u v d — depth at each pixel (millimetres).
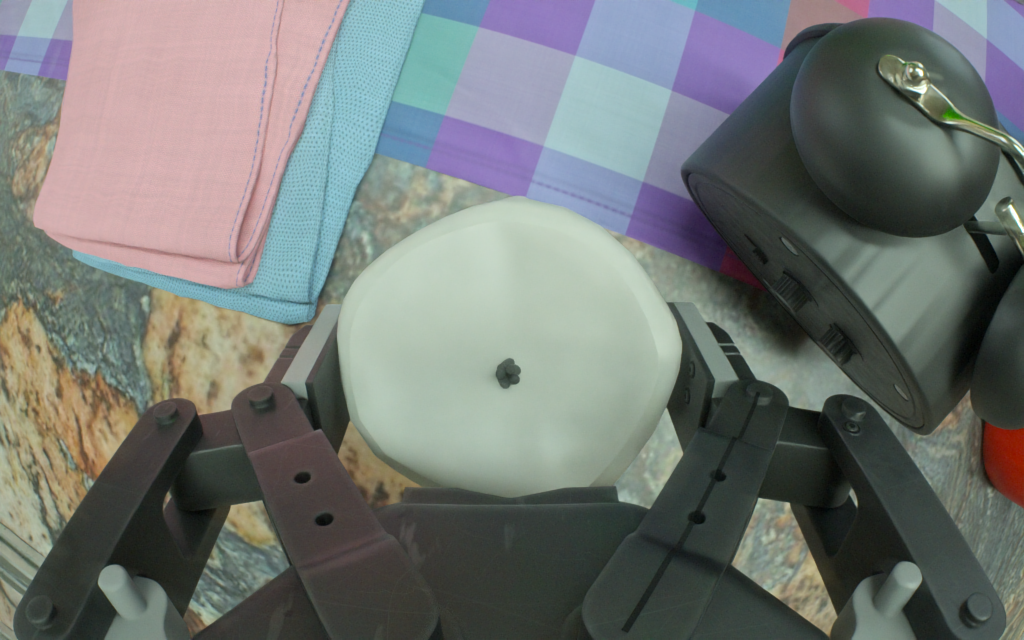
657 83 180
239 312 196
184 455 91
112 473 80
